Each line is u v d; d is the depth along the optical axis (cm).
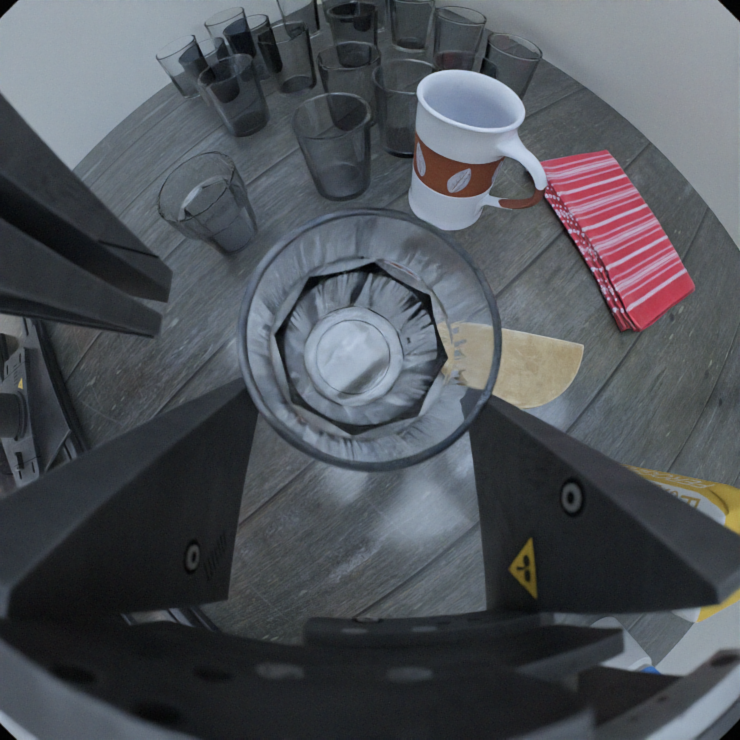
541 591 5.3
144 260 7.0
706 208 29.5
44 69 18.5
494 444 8.9
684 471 25.6
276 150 33.4
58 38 16.1
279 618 26.5
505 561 7.1
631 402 27.2
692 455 25.7
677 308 28.1
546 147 31.7
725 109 16.3
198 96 36.8
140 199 34.1
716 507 9.0
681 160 28.9
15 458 24.8
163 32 28.5
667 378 27.2
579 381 27.9
